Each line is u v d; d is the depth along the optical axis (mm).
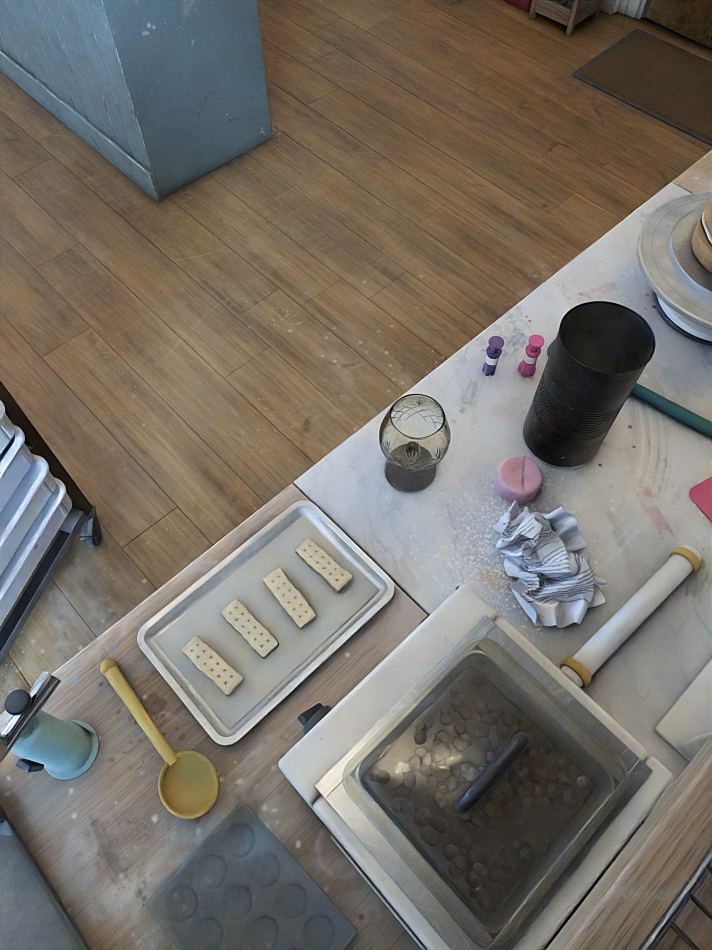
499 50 2941
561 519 818
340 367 2111
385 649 778
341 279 2292
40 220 2444
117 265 2332
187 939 646
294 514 855
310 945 643
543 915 556
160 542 1829
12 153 2628
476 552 835
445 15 3079
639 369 726
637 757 610
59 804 703
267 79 2851
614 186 2509
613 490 875
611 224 2411
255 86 2458
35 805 703
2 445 1311
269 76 2861
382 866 571
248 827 691
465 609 681
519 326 1010
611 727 626
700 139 2631
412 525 854
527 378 963
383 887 567
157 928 650
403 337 2167
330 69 2882
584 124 2688
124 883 668
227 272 2312
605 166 2564
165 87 2218
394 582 824
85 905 660
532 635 785
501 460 898
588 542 841
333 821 590
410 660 657
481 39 2983
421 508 865
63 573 1788
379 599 799
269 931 648
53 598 1755
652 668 765
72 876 671
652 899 301
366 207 2464
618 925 296
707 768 327
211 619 793
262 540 838
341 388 2072
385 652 776
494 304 2232
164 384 2085
